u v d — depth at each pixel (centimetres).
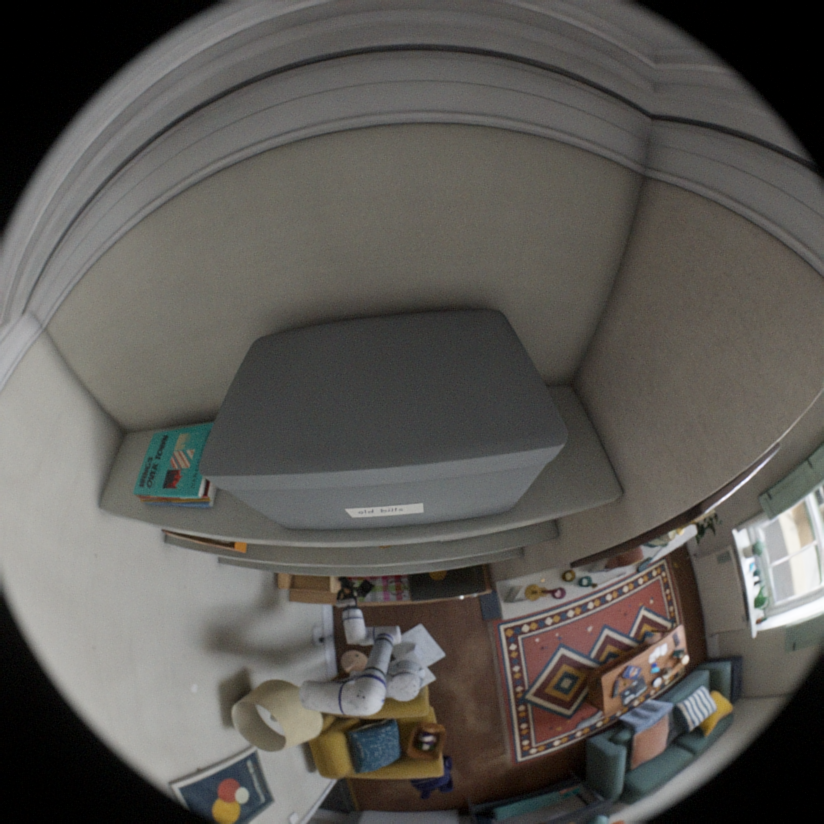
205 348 35.0
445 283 34.2
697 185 10.8
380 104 13.8
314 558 58.6
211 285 27.2
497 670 148.2
